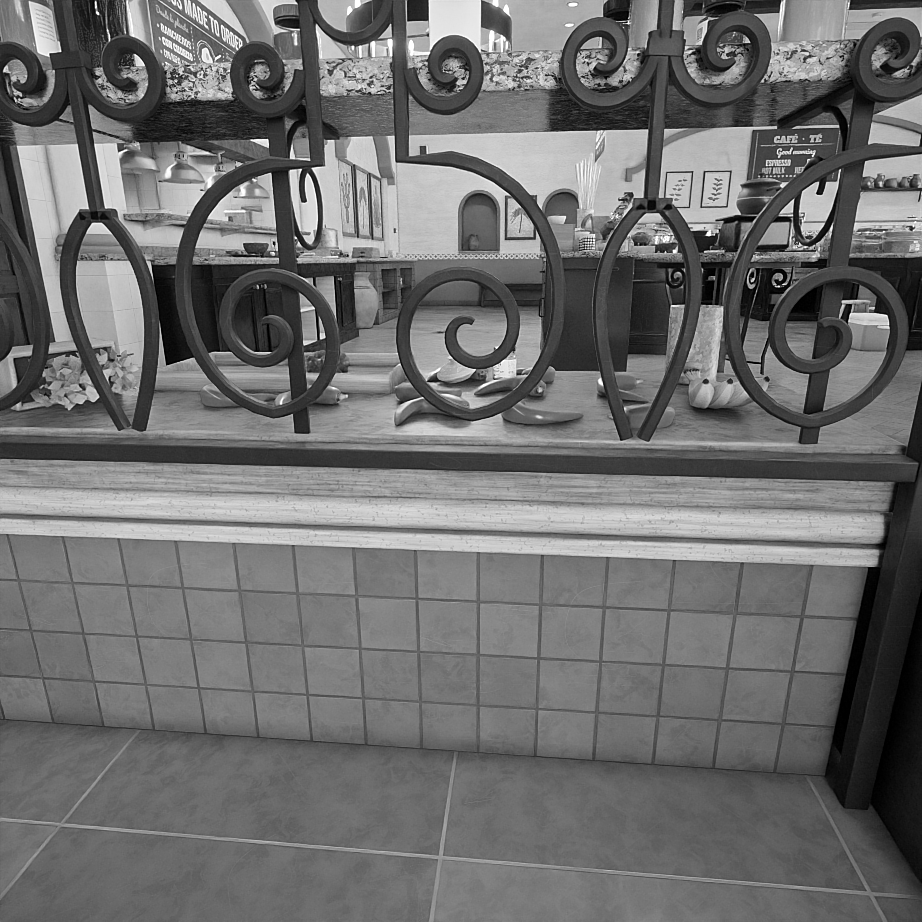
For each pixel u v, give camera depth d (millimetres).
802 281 818
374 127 1038
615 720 1115
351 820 1027
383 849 976
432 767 1134
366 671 1136
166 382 1321
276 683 1164
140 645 1168
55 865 952
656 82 765
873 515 948
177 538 1068
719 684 1073
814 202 11571
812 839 988
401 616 1094
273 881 926
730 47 775
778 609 1021
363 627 1108
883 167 11294
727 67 754
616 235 822
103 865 952
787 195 788
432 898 900
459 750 1169
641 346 6055
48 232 3546
